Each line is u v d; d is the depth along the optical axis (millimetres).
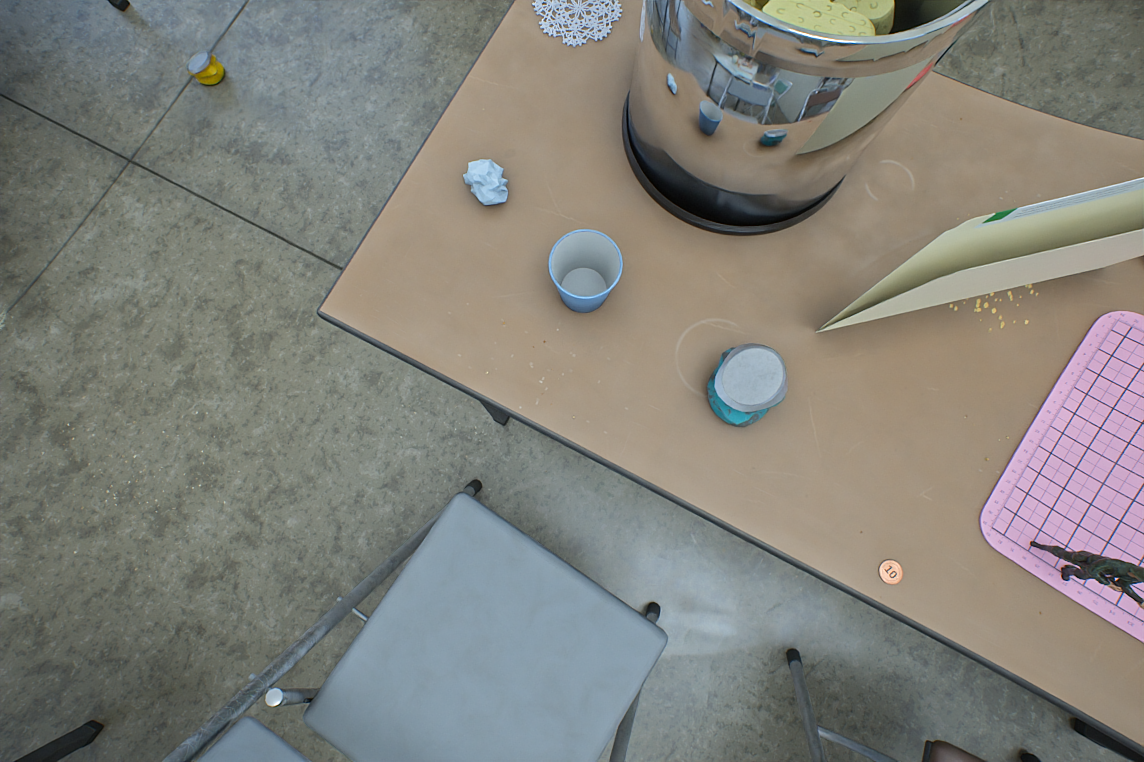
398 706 851
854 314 655
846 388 682
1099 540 647
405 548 1055
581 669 860
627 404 679
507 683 857
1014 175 735
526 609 877
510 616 875
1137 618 632
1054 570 640
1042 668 624
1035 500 655
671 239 719
